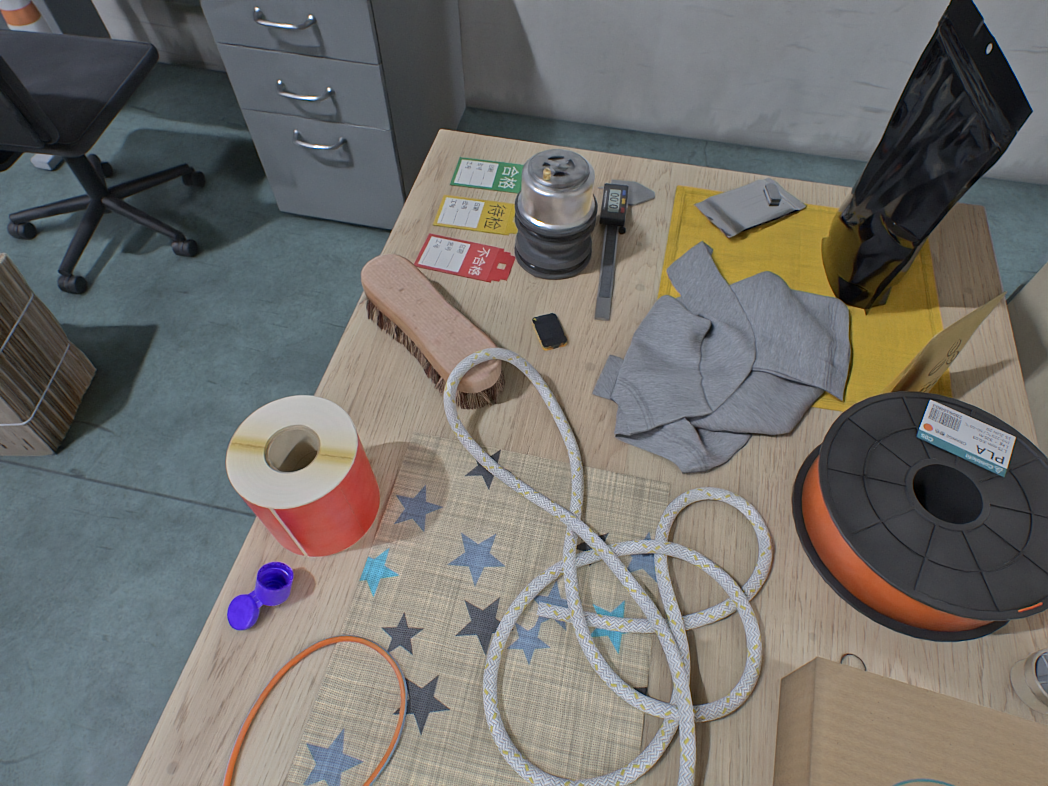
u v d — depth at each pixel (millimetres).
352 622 551
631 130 2304
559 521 600
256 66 1632
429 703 518
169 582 1439
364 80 1596
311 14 1490
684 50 2049
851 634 549
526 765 486
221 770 495
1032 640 548
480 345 650
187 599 1420
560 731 507
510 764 488
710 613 547
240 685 526
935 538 526
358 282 1915
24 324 1497
